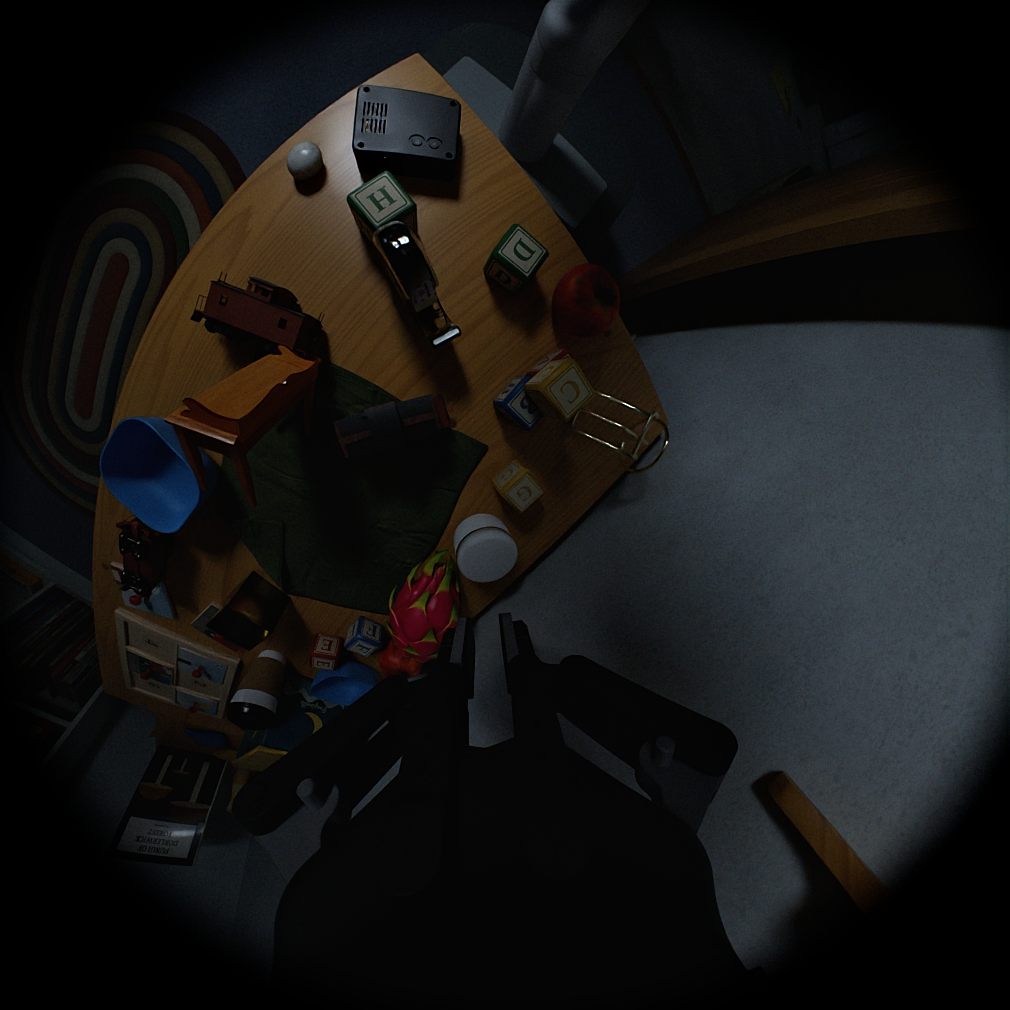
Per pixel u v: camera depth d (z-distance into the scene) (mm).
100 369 248
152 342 101
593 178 291
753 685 141
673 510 294
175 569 179
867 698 81
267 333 124
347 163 103
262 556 214
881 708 71
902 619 85
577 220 327
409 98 78
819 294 264
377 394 203
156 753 275
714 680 164
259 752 187
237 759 187
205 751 369
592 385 271
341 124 84
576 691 73
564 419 194
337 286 151
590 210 329
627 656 230
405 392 212
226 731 316
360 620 293
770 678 136
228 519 179
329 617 286
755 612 172
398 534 270
